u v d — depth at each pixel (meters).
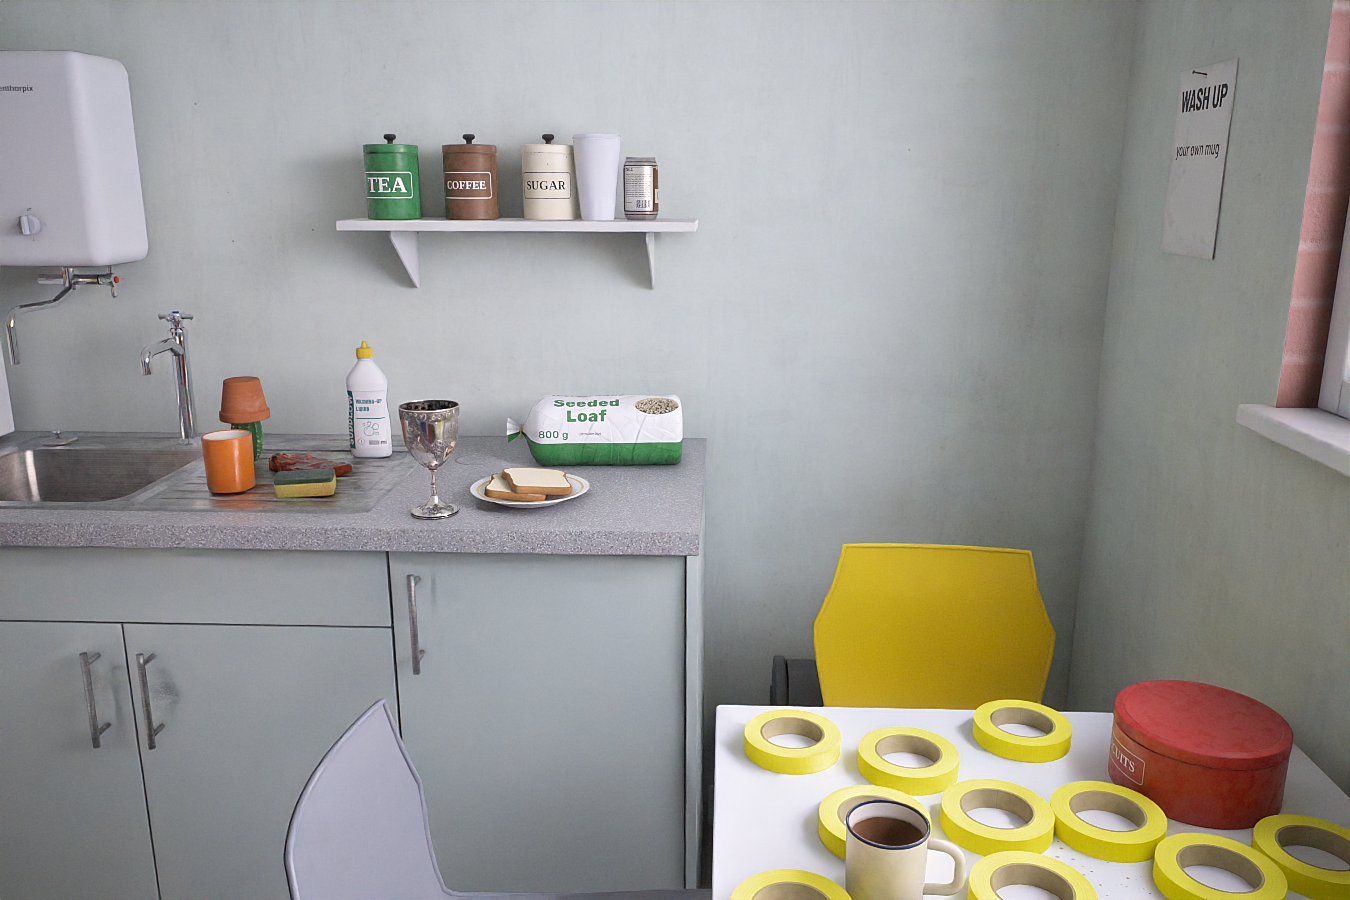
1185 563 1.762
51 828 1.858
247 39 2.076
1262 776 1.182
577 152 1.960
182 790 1.830
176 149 2.133
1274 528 1.479
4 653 1.777
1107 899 1.080
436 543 1.658
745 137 2.087
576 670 1.747
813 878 1.073
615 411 1.986
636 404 1.998
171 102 2.110
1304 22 1.417
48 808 1.848
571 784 1.799
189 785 1.827
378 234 2.160
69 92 1.934
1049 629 1.882
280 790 1.823
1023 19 2.016
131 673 1.778
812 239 2.131
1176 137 1.811
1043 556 2.278
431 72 2.078
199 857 1.862
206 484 1.903
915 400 2.204
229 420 1.981
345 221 1.958
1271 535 1.487
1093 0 2.003
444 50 2.067
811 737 1.387
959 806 1.197
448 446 1.681
